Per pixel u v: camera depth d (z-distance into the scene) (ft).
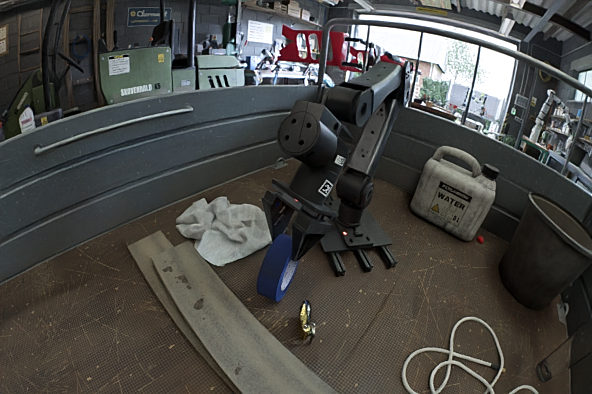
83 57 6.944
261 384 0.796
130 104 1.445
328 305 1.344
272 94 2.517
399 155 2.661
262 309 1.292
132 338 0.977
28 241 1.073
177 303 1.103
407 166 2.642
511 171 1.703
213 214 1.948
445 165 1.983
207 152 2.220
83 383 0.646
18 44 3.843
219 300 1.164
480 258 1.704
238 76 7.035
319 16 17.091
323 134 0.852
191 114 1.902
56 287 1.077
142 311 1.143
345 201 1.853
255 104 2.404
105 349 0.865
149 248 1.509
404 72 1.315
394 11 13.926
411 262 1.684
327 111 0.850
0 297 0.766
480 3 8.208
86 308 1.038
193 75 5.884
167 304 1.155
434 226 2.130
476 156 1.969
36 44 4.774
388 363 0.991
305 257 1.697
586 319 0.577
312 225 1.051
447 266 1.635
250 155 2.691
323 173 1.077
